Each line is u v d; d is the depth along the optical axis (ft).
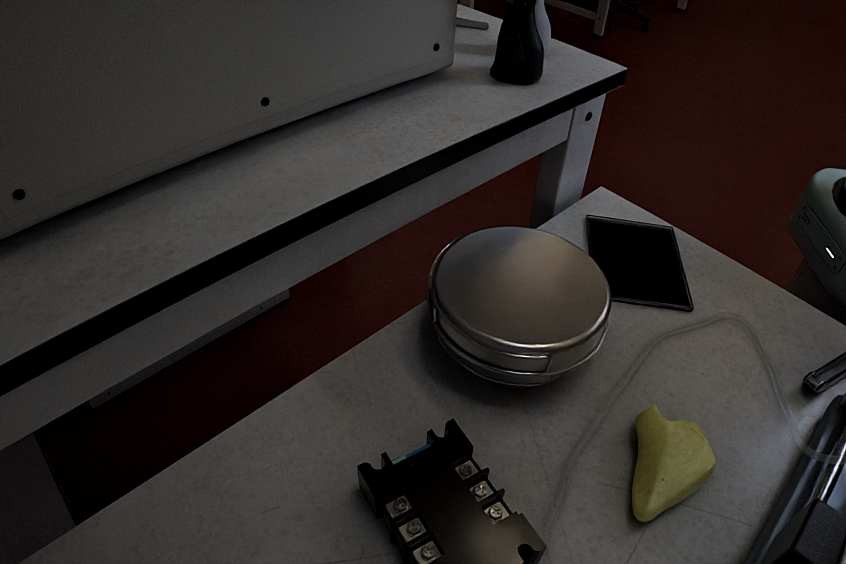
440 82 1.709
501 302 1.393
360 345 1.568
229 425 4.091
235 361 4.531
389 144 1.415
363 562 1.135
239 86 1.222
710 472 1.241
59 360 0.927
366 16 1.366
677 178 7.035
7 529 1.542
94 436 3.915
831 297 2.055
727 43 11.369
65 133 0.996
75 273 1.015
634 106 8.528
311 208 1.201
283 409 1.399
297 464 1.291
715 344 1.643
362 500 1.237
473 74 1.770
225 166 1.306
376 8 1.374
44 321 0.922
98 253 1.060
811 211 2.155
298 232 1.204
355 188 1.265
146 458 3.831
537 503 1.255
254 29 1.172
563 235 1.986
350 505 1.227
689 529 1.217
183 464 1.265
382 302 5.125
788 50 11.522
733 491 1.289
